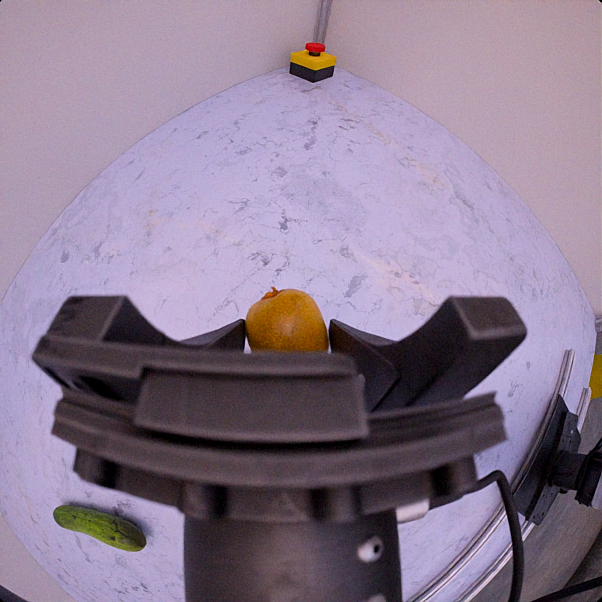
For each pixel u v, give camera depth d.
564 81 0.113
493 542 0.183
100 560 0.130
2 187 0.133
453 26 0.182
